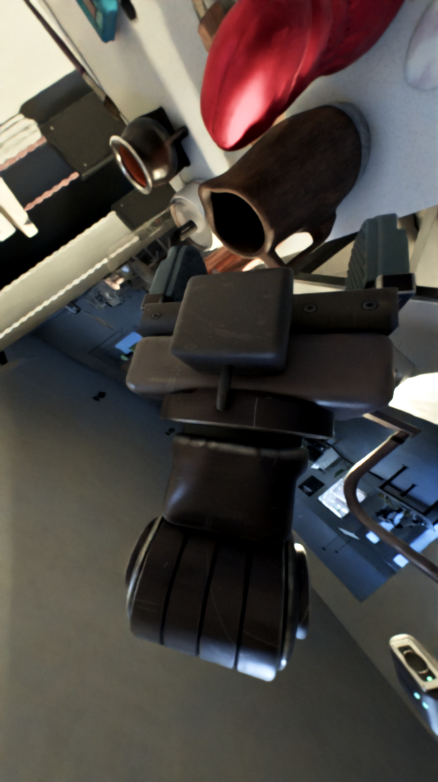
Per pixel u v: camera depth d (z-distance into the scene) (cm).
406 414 249.9
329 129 23.2
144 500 195.4
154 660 96.5
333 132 23.3
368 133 25.4
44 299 119.7
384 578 549.2
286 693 121.9
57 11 35.4
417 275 87.2
